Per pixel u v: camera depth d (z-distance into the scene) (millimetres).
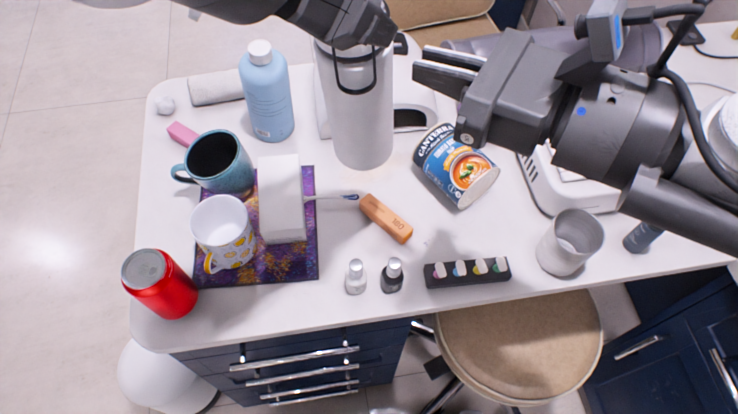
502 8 1991
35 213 1631
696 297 851
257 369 852
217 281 711
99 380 1364
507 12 2014
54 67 1973
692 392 900
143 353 1131
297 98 893
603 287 1525
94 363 1387
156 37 2068
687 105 326
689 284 1240
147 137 844
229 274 716
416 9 1342
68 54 2012
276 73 711
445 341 973
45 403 1331
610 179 370
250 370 931
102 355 1399
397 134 854
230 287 708
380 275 721
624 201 346
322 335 804
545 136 384
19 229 1599
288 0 317
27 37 2061
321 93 817
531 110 366
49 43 2044
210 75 854
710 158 314
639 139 340
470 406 1344
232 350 795
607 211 766
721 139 318
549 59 394
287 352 861
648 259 739
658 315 959
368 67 440
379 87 473
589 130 353
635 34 890
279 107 765
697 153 333
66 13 2141
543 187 744
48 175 1708
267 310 691
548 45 873
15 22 2109
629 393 1103
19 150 1761
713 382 836
